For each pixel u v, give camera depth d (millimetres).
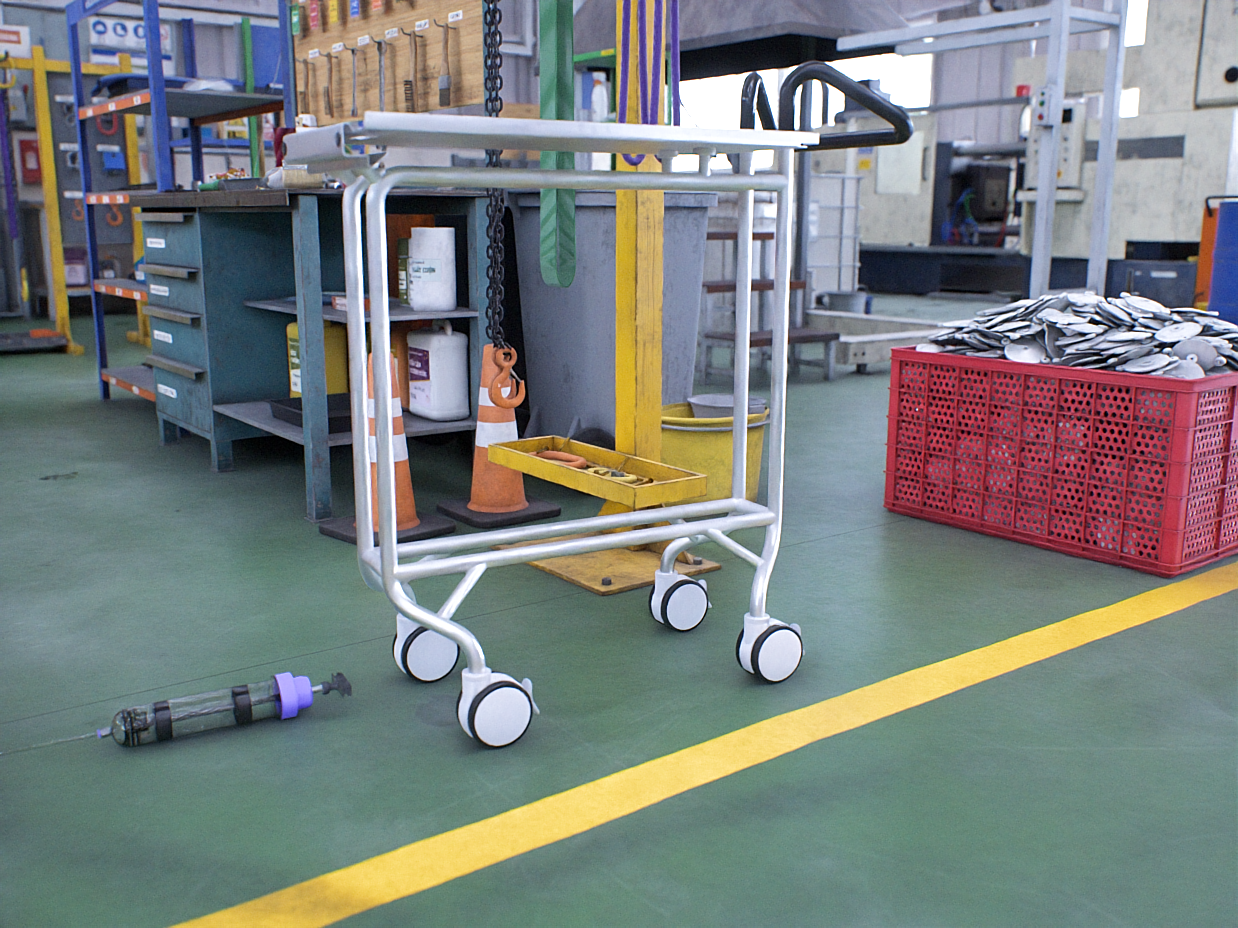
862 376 6028
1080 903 1406
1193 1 9891
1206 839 1552
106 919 1369
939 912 1385
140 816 1601
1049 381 2836
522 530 2011
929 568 2736
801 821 1591
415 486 3549
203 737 1842
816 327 7687
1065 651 2217
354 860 1492
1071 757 1783
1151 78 10245
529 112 11937
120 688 2032
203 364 3696
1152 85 10245
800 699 1991
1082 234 10578
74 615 2401
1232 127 9447
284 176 3008
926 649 2224
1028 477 2912
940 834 1559
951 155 11752
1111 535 2761
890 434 3219
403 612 1785
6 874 1462
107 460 3911
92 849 1518
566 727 1879
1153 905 1403
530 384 3682
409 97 3511
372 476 2955
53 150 6883
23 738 1839
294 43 4236
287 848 1520
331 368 3639
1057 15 5447
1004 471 2973
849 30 6555
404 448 2983
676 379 3611
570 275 2603
